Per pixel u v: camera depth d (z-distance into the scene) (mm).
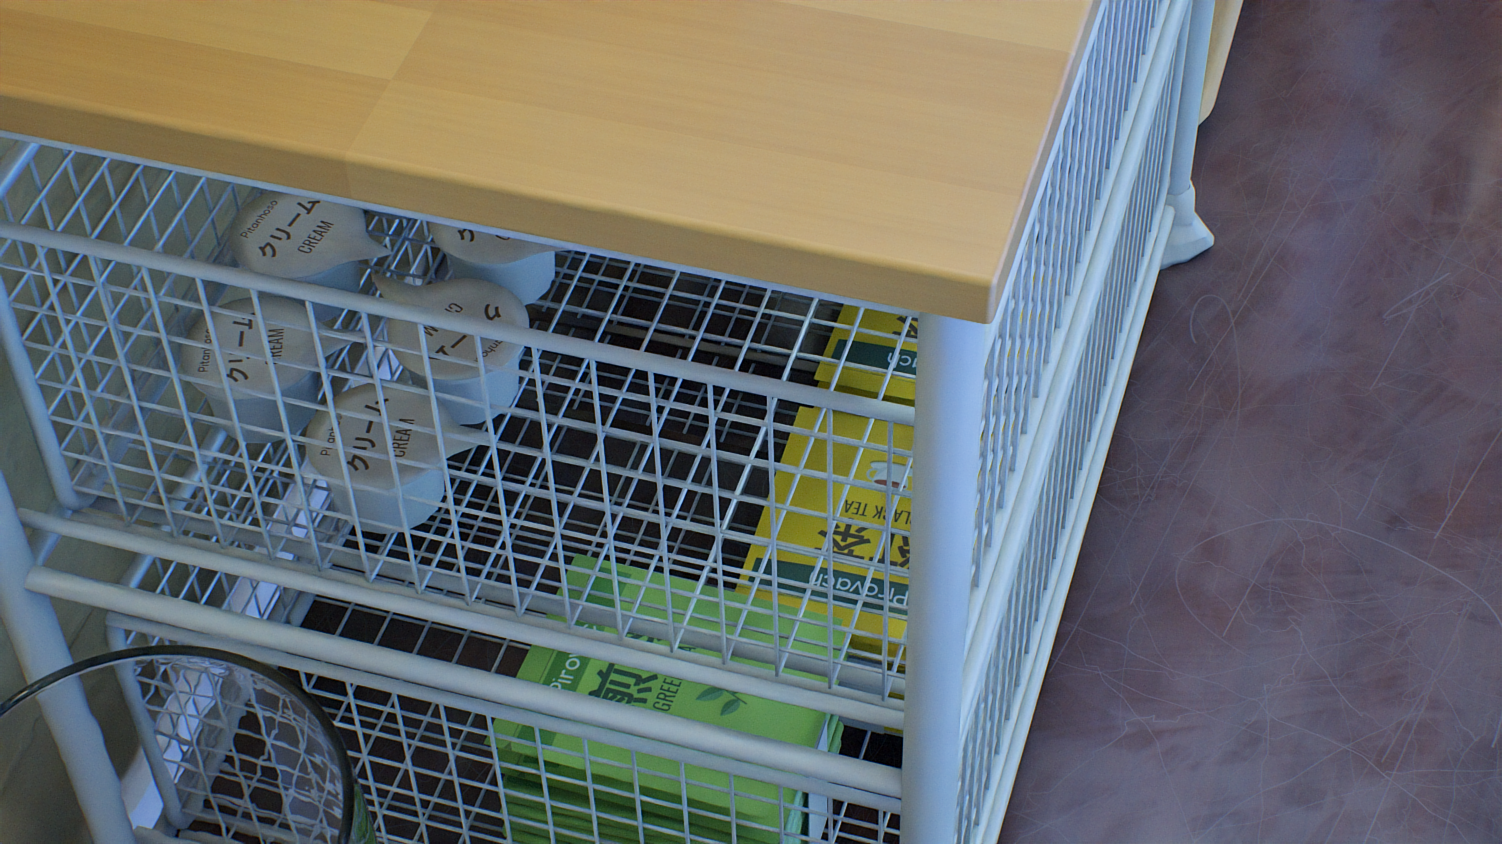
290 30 468
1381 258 887
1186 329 866
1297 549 801
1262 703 761
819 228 430
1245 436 833
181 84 458
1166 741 753
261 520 577
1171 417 839
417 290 614
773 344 865
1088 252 651
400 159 444
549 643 566
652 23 467
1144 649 776
